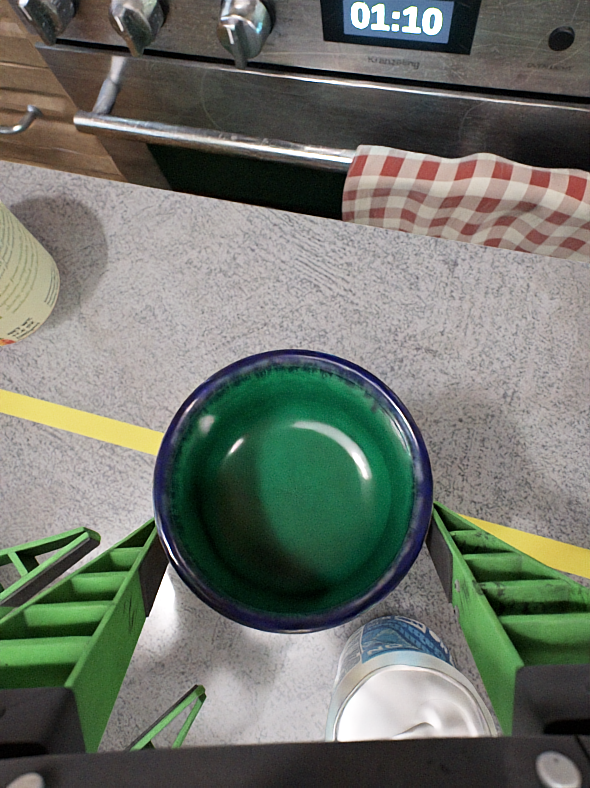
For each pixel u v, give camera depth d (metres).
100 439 0.384
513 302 0.369
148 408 0.385
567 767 0.079
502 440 0.346
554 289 0.367
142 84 0.565
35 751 0.097
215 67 0.516
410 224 0.557
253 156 0.530
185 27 0.484
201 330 0.396
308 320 0.386
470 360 0.362
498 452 0.344
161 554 0.170
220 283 0.404
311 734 0.318
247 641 0.336
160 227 0.424
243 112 0.563
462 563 0.142
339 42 0.454
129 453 0.378
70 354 0.405
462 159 0.484
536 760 0.081
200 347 0.392
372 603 0.156
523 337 0.361
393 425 0.178
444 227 0.550
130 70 0.550
